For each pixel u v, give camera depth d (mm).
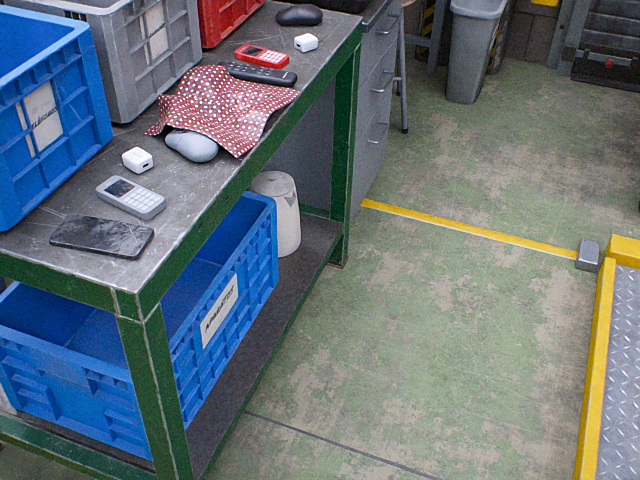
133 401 1300
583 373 1869
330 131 2000
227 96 1347
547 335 1968
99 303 1016
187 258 1092
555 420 1755
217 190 1143
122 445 1458
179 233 1060
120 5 1160
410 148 2667
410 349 1921
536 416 1763
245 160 1211
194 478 1422
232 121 1282
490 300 2067
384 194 2447
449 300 2064
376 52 1973
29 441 1483
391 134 2739
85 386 1337
